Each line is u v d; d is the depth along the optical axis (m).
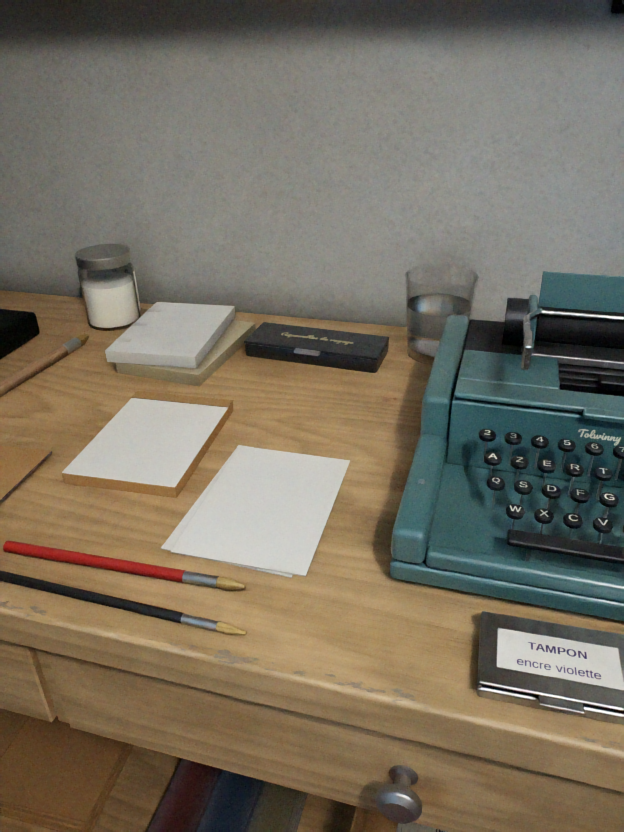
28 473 0.588
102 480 0.573
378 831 0.901
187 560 0.499
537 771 0.388
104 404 0.705
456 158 0.754
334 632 0.438
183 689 0.474
